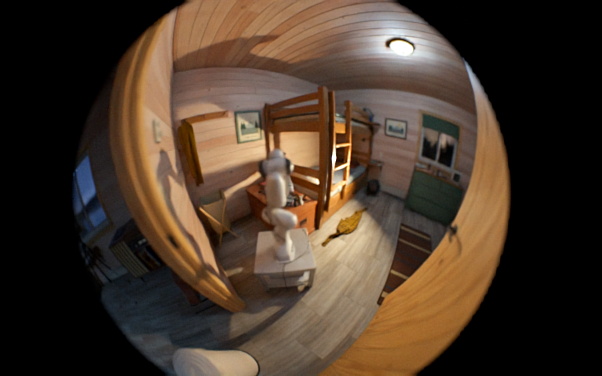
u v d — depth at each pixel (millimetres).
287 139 2179
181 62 472
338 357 346
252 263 1296
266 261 887
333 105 1018
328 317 722
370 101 1990
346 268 1160
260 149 1900
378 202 2218
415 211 1783
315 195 1682
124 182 162
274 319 739
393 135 1954
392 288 790
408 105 1389
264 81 1456
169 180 539
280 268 831
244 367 200
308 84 1987
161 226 307
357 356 228
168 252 330
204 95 1029
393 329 238
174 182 656
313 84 2063
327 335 566
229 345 436
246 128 1610
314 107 1109
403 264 985
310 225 1612
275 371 263
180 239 384
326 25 368
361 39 448
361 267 1131
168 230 332
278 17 288
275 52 884
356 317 660
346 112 1304
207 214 1249
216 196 1570
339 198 1895
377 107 1944
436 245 976
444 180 1084
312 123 1216
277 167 718
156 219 288
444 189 1120
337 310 768
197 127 1158
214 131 1334
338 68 1252
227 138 1492
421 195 1559
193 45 326
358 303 780
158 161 388
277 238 871
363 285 936
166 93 469
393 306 454
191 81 810
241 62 987
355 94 2153
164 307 505
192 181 1345
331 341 506
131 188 187
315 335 583
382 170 2359
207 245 1044
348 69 1219
